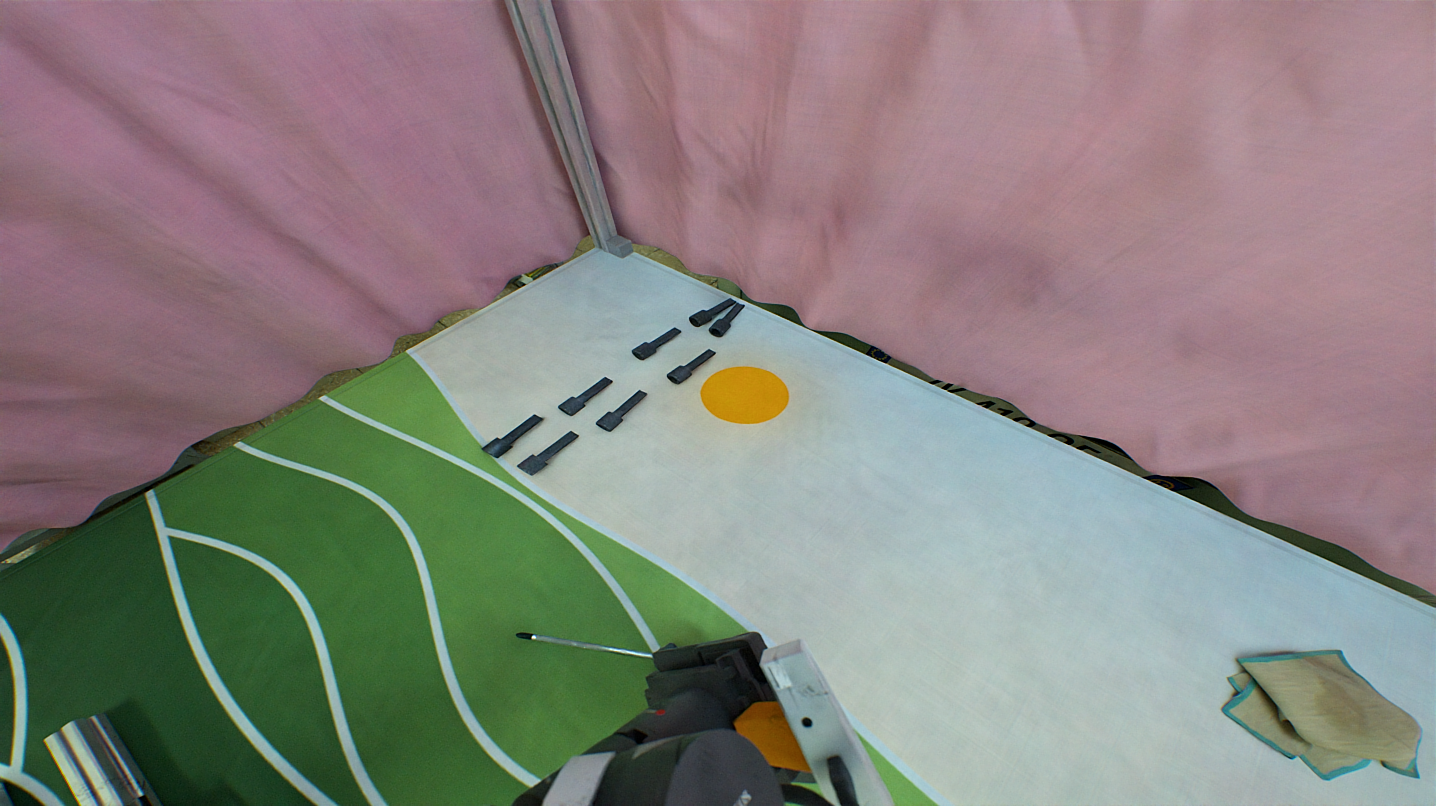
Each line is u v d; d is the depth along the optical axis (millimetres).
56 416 364
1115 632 360
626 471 441
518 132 449
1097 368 384
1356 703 315
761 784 151
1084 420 431
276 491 431
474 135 427
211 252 340
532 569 390
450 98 392
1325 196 221
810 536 405
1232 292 283
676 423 472
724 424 471
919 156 305
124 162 288
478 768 314
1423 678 342
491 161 456
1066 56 233
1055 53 234
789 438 461
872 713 331
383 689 341
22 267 288
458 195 465
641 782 142
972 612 369
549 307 569
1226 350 304
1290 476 375
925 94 267
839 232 398
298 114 322
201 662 351
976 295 381
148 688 342
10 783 311
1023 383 449
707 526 410
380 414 480
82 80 257
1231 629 361
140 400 393
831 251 423
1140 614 368
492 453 432
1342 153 203
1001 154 288
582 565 391
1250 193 230
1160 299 307
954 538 403
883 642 357
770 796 149
